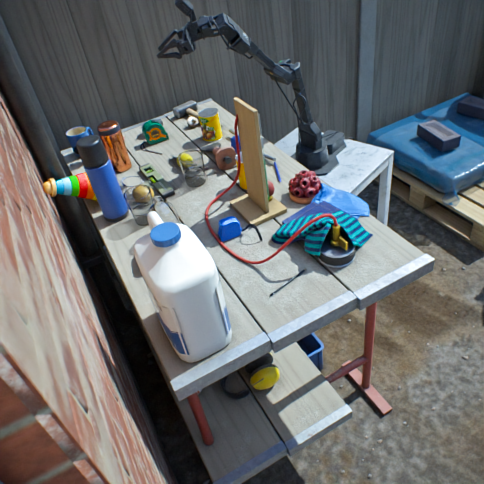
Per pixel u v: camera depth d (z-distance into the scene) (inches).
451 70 109.52
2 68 48.01
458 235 88.13
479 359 67.76
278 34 83.13
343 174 69.79
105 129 59.95
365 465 58.49
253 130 45.34
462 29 104.45
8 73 48.51
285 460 60.28
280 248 43.60
